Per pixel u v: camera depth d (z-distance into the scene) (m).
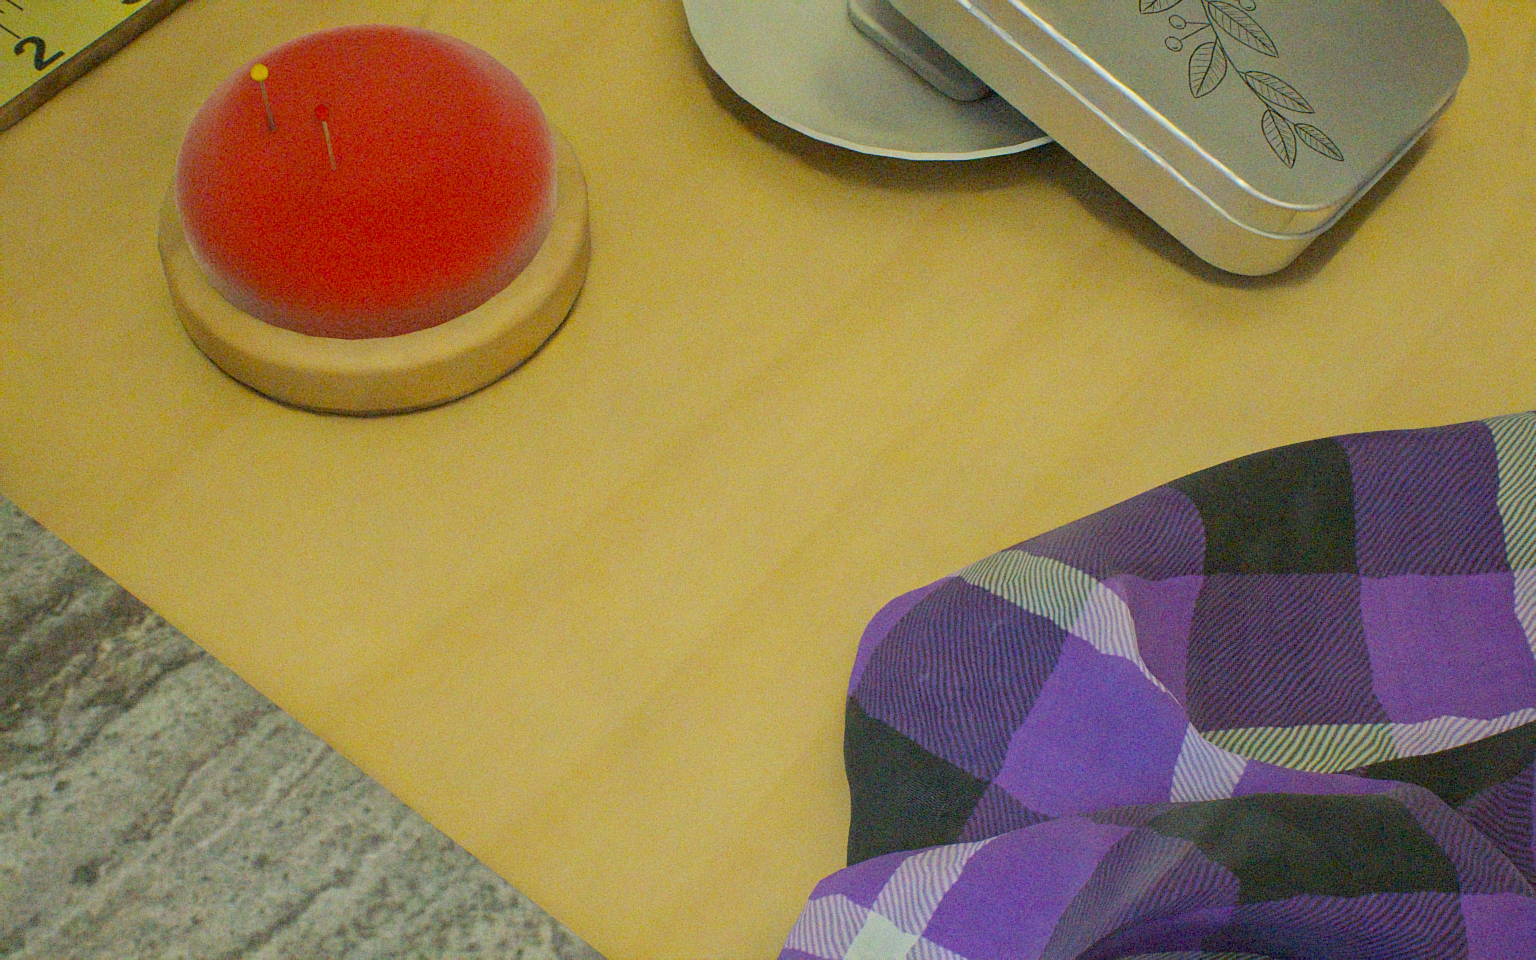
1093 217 0.512
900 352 0.491
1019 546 0.442
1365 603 0.450
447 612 0.455
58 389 0.487
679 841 0.427
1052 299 0.499
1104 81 0.479
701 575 0.460
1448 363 0.489
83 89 0.536
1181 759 0.397
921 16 0.501
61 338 0.495
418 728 0.441
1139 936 0.360
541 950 0.411
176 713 0.439
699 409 0.483
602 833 0.428
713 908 0.419
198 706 0.440
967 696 0.421
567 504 0.470
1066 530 0.437
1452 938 0.358
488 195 0.468
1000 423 0.481
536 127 0.482
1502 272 0.503
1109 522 0.432
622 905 0.420
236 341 0.473
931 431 0.480
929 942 0.392
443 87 0.476
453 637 0.452
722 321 0.496
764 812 0.430
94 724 0.438
